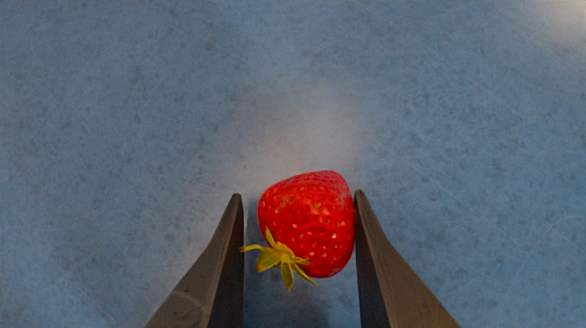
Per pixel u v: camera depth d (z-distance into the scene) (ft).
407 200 0.514
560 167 0.502
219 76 0.549
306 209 0.397
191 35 0.560
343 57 0.540
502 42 0.526
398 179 0.518
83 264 0.536
